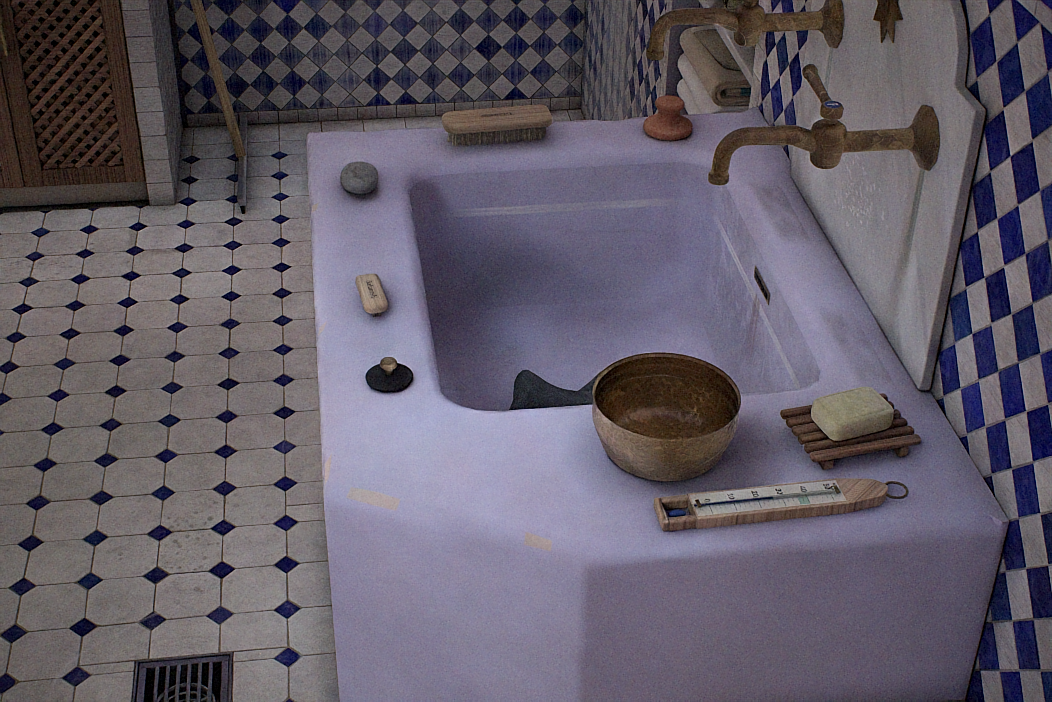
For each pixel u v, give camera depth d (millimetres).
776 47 2312
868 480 1638
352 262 2019
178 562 2593
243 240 3477
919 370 1786
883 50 1833
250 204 3614
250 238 3485
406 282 1980
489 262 2353
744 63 2515
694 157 2301
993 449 1638
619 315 2380
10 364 3063
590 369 2260
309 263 3399
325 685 2369
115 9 3327
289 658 2414
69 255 3413
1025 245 1533
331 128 3950
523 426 1731
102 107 3454
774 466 1678
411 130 2340
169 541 2637
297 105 3949
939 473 1672
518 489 1639
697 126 2366
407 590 1677
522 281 2375
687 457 1608
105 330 3167
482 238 2330
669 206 2345
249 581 2557
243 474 2789
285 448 2853
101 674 2384
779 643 1666
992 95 1584
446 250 2332
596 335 2334
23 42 3352
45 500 2721
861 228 1948
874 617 1663
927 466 1682
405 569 1660
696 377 1728
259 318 3215
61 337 3144
